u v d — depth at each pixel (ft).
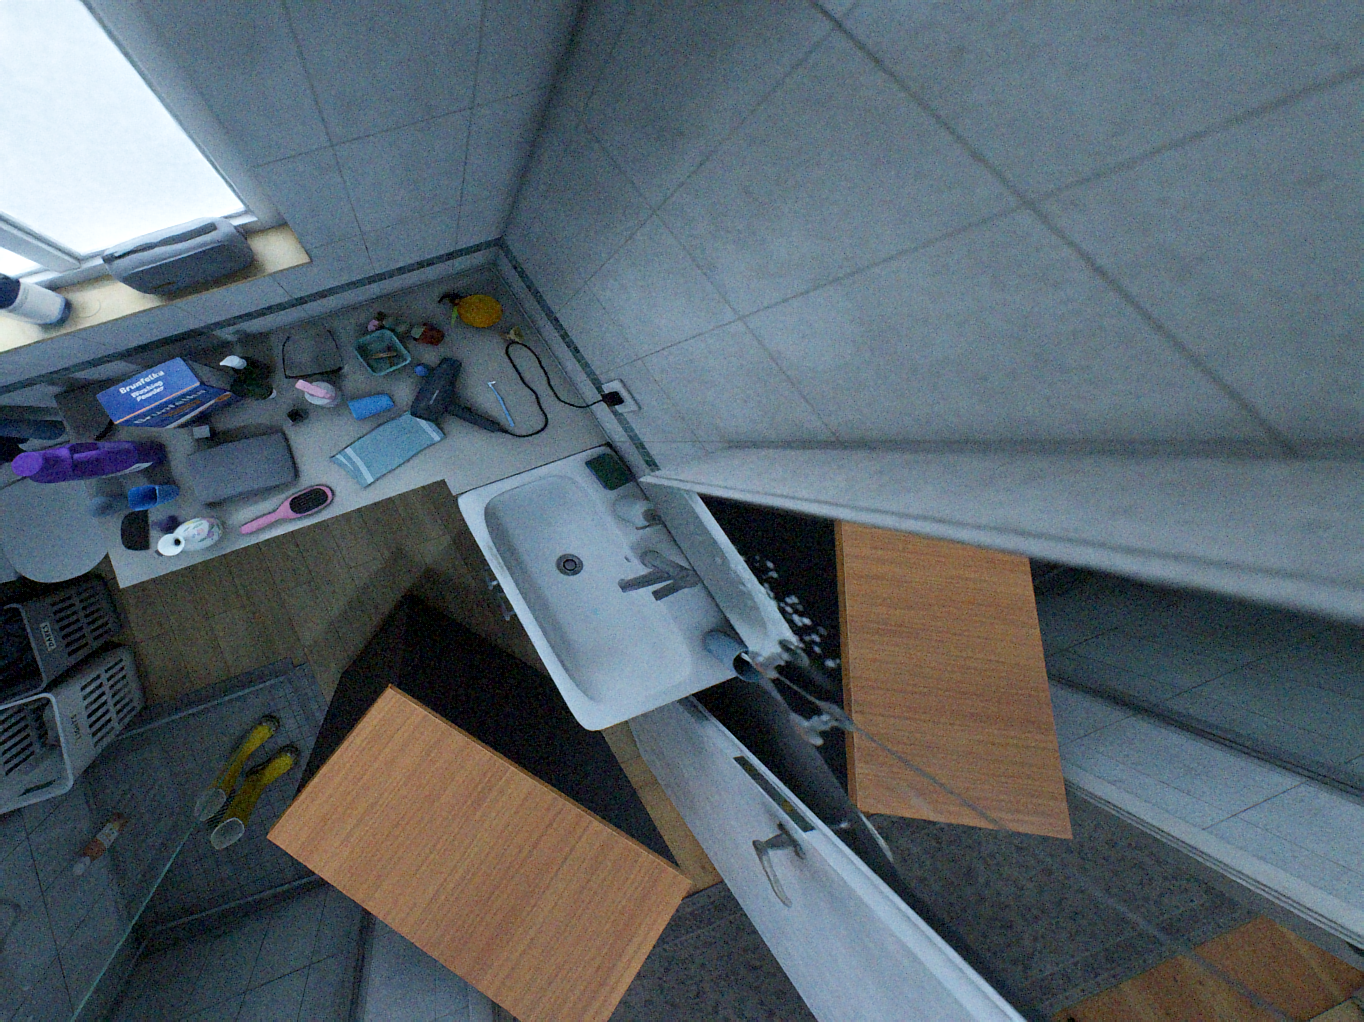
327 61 1.493
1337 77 0.567
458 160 2.276
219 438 3.531
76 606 5.288
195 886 5.059
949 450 1.227
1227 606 0.546
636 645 3.470
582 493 3.572
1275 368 0.711
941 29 0.849
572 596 3.623
